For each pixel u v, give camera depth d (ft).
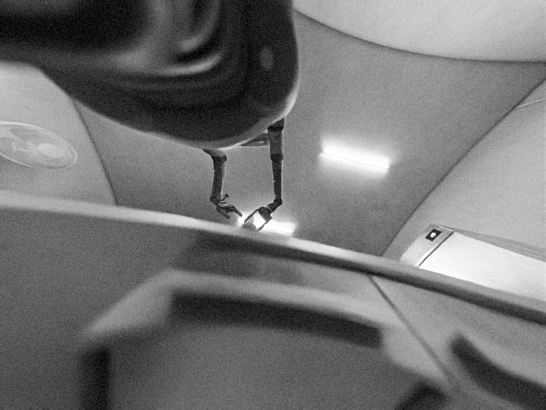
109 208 0.963
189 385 0.718
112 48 0.412
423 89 5.977
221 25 0.697
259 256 0.940
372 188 7.498
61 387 1.448
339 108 6.052
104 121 6.319
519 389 0.741
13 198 0.918
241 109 1.142
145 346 0.600
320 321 0.656
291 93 1.100
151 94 0.976
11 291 1.057
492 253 4.061
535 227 5.276
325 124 6.261
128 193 7.476
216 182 2.787
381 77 5.760
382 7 4.643
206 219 8.138
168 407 0.759
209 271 0.748
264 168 6.986
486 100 6.258
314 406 0.823
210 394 0.756
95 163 6.778
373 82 5.797
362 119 6.233
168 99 1.009
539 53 5.740
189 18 0.614
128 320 0.541
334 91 5.838
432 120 6.381
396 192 7.612
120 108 1.117
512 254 3.868
